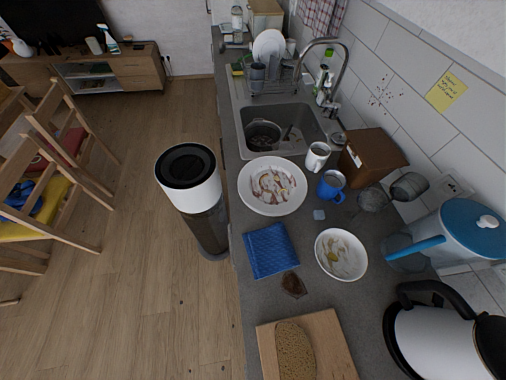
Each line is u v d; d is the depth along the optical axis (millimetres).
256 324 506
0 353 1149
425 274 580
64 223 1193
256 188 712
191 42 2506
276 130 1057
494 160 430
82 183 1345
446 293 376
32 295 1315
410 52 588
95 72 2343
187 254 1481
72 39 2145
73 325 1228
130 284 1361
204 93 2671
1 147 2056
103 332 1211
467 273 507
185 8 2225
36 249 1482
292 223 664
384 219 678
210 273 1409
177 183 689
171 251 1491
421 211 612
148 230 1580
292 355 452
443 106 516
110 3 2101
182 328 1229
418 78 573
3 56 2158
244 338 490
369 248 621
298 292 548
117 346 1175
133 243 1520
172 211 1678
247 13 1612
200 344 1187
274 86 1098
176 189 672
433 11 237
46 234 1088
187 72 2801
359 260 559
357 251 573
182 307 1291
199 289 1351
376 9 690
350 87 876
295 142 1122
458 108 485
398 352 464
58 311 1268
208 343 1190
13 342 1178
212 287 1360
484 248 378
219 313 1276
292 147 1100
